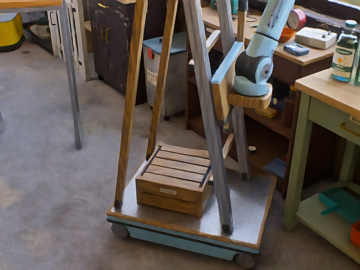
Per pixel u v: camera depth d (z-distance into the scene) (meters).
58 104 3.611
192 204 2.223
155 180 2.241
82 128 3.302
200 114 3.288
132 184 2.470
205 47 1.768
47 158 2.981
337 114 1.912
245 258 2.161
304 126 2.089
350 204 2.407
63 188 2.718
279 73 2.362
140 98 3.590
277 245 2.329
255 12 2.852
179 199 2.246
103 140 3.166
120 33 3.353
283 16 1.847
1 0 2.550
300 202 2.428
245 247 2.105
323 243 2.341
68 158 2.981
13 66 4.241
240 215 2.262
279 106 2.683
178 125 3.338
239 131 2.361
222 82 1.834
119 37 3.385
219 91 1.806
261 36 1.839
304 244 2.335
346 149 2.493
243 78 1.881
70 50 3.214
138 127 3.314
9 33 4.485
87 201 2.618
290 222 2.374
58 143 3.133
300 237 2.377
